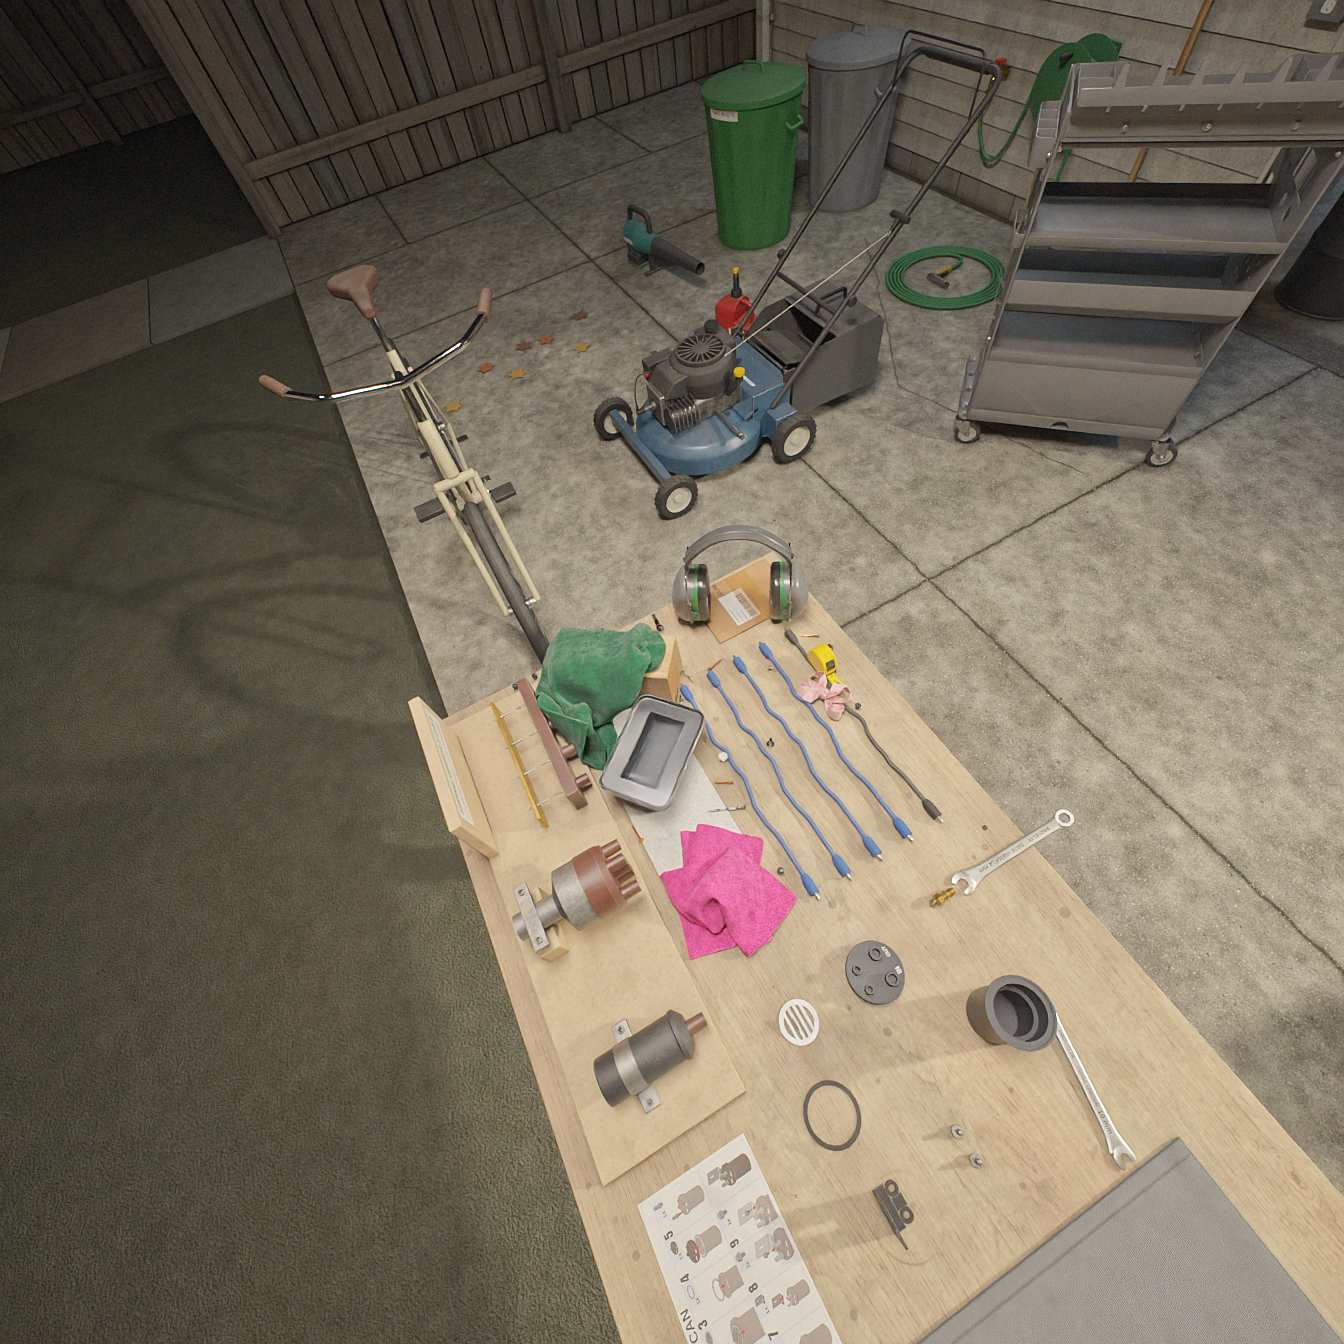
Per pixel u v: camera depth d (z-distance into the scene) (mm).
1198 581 1965
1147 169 2610
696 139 4396
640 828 943
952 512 2247
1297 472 2145
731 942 841
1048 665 1876
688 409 2274
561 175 4360
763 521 2342
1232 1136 677
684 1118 732
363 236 4233
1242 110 1434
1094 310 1902
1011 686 1854
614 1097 710
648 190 4044
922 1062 747
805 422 2356
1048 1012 677
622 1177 725
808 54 3102
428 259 3913
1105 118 1540
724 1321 650
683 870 875
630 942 843
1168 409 2056
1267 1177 656
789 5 3878
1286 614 1865
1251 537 2027
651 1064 718
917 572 2124
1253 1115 684
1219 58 2262
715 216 3727
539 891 848
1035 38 2761
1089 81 1652
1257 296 2679
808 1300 651
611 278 3485
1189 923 1472
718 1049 765
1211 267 1959
